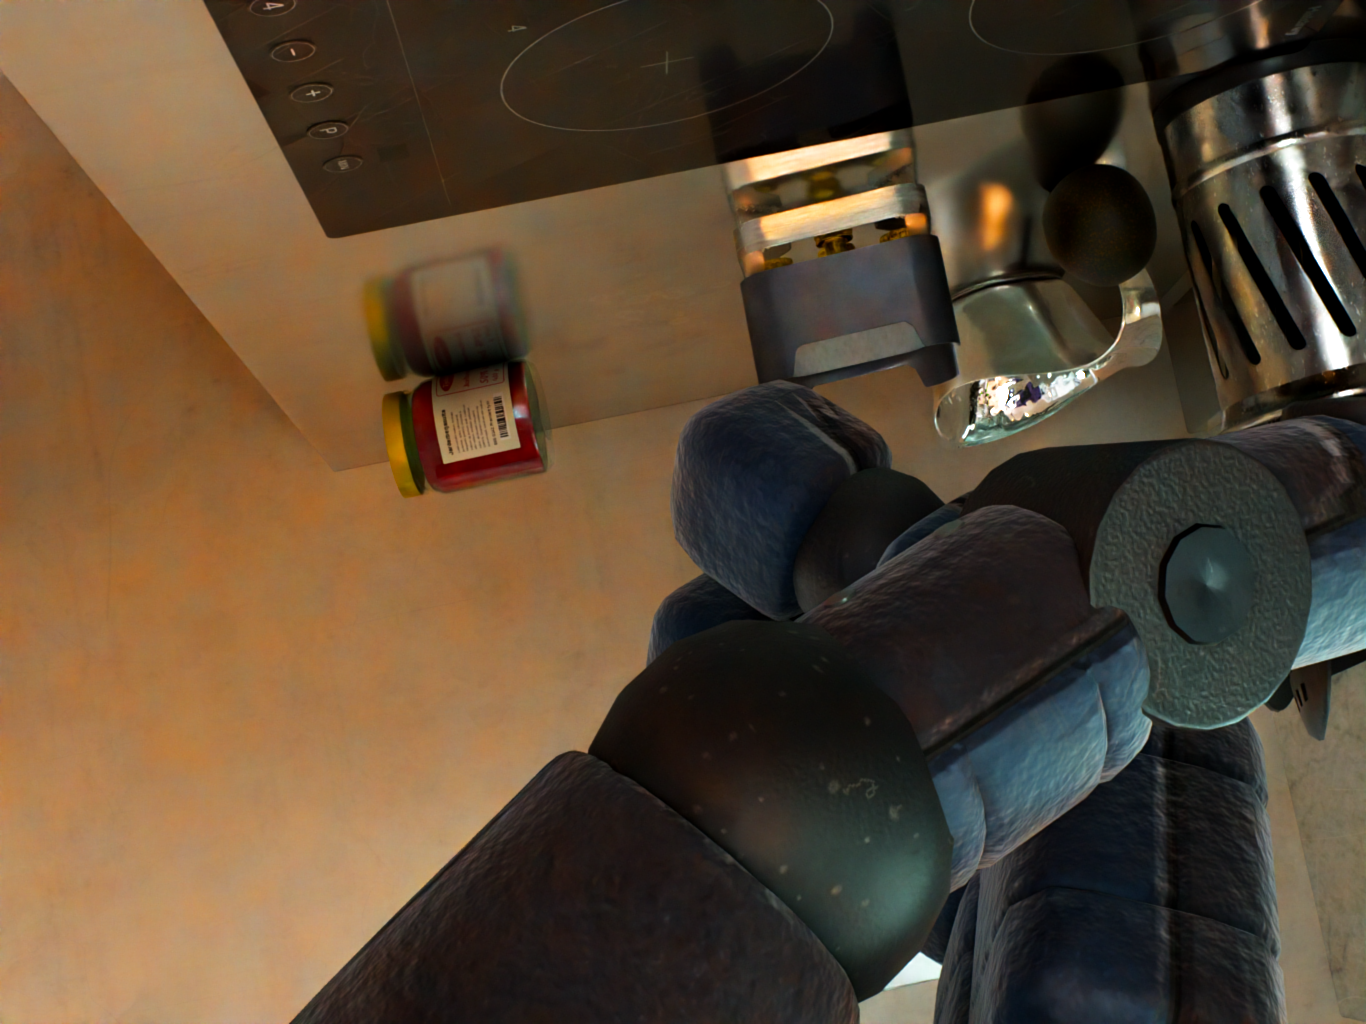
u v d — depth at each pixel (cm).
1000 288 140.6
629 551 159.9
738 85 92.7
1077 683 12.0
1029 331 137.9
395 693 158.0
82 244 163.4
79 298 162.7
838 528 16.3
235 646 158.5
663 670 11.9
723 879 10.9
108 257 163.2
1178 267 148.4
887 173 112.0
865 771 11.3
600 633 158.9
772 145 101.9
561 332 131.1
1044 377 149.8
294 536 159.9
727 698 11.4
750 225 111.9
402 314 119.8
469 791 156.9
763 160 105.5
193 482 160.5
